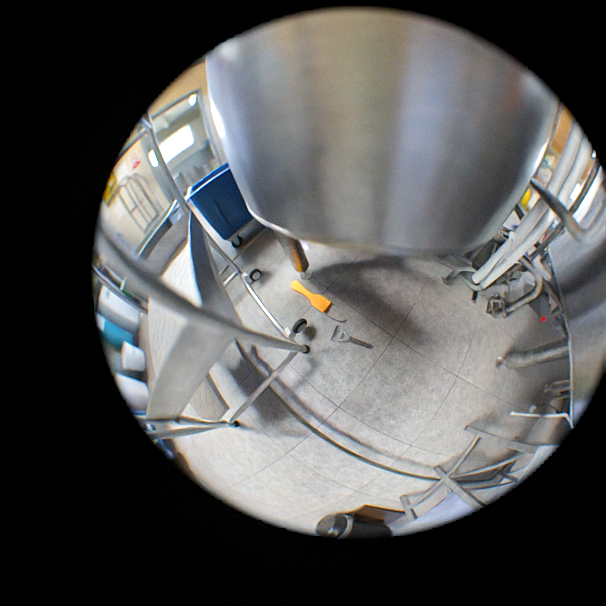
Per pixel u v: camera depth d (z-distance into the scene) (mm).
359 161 132
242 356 522
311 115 89
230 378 444
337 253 863
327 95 70
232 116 79
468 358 535
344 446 336
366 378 521
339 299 713
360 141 112
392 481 191
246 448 228
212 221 591
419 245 239
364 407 449
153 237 260
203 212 508
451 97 52
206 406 197
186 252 287
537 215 185
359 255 858
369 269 808
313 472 223
